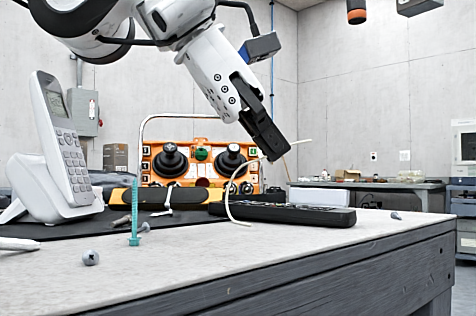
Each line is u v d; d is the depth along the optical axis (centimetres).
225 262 27.9
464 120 384.3
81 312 19.4
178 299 23.3
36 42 346.3
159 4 38.5
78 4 40.5
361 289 39.0
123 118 404.8
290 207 49.4
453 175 389.0
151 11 41.3
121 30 49.3
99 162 385.8
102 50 49.8
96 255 27.2
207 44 43.2
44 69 351.1
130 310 21.1
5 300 19.2
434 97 468.8
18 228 42.6
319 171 583.2
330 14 575.8
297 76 616.7
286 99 596.0
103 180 198.4
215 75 43.1
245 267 27.1
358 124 539.7
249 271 27.8
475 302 274.6
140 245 34.7
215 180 75.8
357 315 38.4
